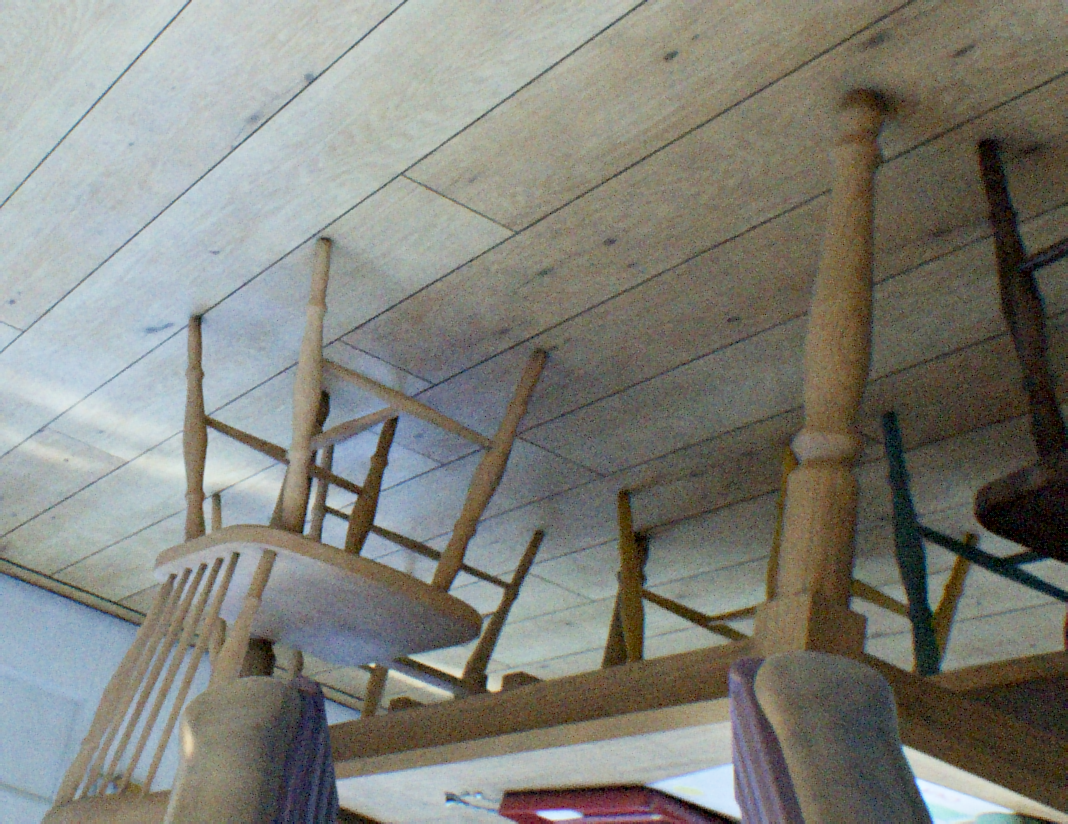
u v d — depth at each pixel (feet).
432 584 8.057
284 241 8.205
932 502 8.922
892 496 7.994
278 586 8.134
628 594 9.457
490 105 6.816
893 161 6.480
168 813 0.487
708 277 7.537
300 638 8.731
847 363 5.621
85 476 11.809
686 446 9.067
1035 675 6.718
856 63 6.041
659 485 9.584
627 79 6.449
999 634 10.245
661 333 8.076
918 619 7.667
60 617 14.424
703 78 6.330
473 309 8.329
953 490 8.743
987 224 6.679
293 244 8.209
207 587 7.813
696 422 8.794
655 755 5.455
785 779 0.455
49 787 13.991
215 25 6.805
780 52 6.092
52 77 7.441
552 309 8.135
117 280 9.021
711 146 6.687
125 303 9.241
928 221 6.760
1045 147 6.182
